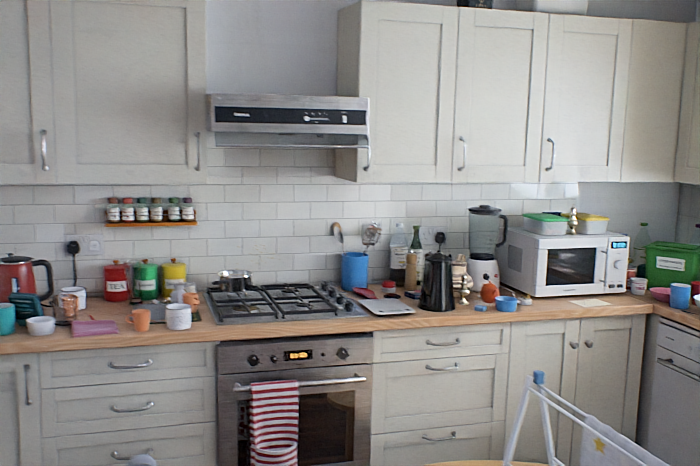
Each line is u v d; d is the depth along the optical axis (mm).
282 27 3156
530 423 3156
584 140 3299
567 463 3235
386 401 2941
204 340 2639
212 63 3096
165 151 2784
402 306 2971
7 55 2579
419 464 3030
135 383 2632
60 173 2683
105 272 3005
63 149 2673
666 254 3379
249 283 3069
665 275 3398
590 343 3132
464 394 3039
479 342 3021
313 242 3341
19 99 2612
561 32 3173
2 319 2522
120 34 2674
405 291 3222
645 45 3306
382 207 3410
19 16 2571
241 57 3126
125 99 2714
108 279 3001
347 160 3131
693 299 3184
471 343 3011
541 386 1951
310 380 2795
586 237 3246
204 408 2720
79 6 2621
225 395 2707
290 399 2708
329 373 2813
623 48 3273
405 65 3003
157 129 2764
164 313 2800
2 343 2447
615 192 3769
